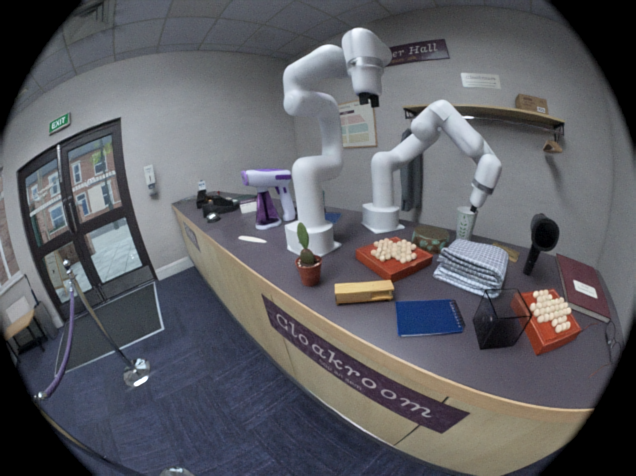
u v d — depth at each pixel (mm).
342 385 533
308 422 769
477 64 1099
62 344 709
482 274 341
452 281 406
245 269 609
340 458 553
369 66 300
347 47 300
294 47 2296
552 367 117
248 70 2355
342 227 818
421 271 480
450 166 1796
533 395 103
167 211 2139
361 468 482
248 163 2816
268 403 883
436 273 436
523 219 1339
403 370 265
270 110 2826
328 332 383
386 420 434
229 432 674
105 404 497
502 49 789
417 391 312
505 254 365
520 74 799
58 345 655
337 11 1396
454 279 400
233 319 1432
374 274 498
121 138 1499
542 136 915
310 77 423
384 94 1990
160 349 1172
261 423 756
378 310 380
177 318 1542
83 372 618
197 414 742
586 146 482
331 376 561
